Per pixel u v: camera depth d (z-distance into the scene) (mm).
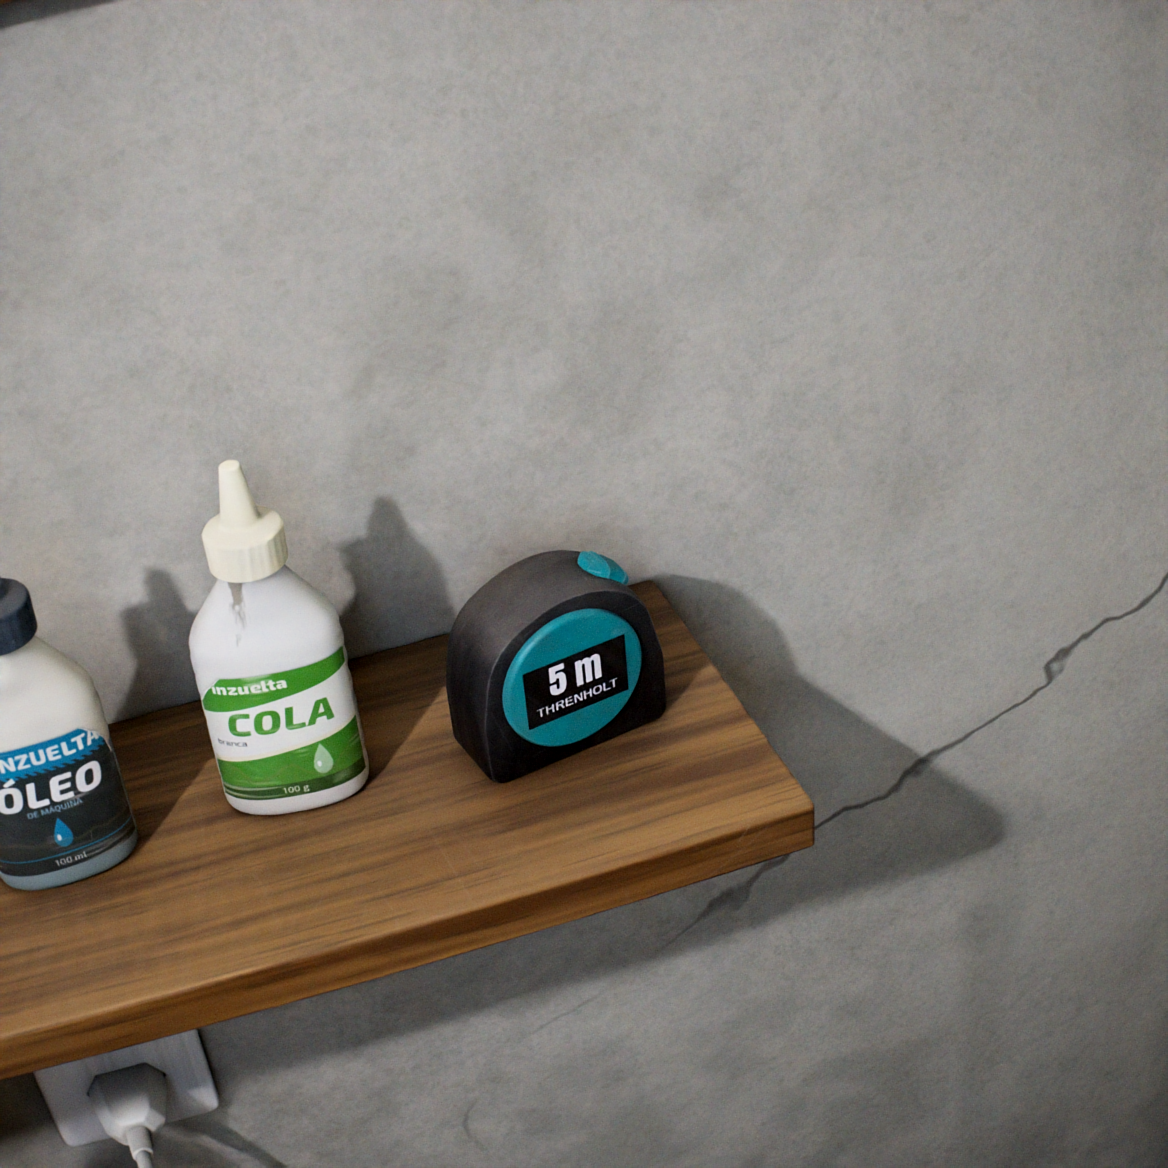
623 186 664
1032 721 874
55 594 672
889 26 665
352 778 650
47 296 614
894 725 844
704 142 665
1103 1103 1071
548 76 633
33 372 626
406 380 676
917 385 751
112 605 682
